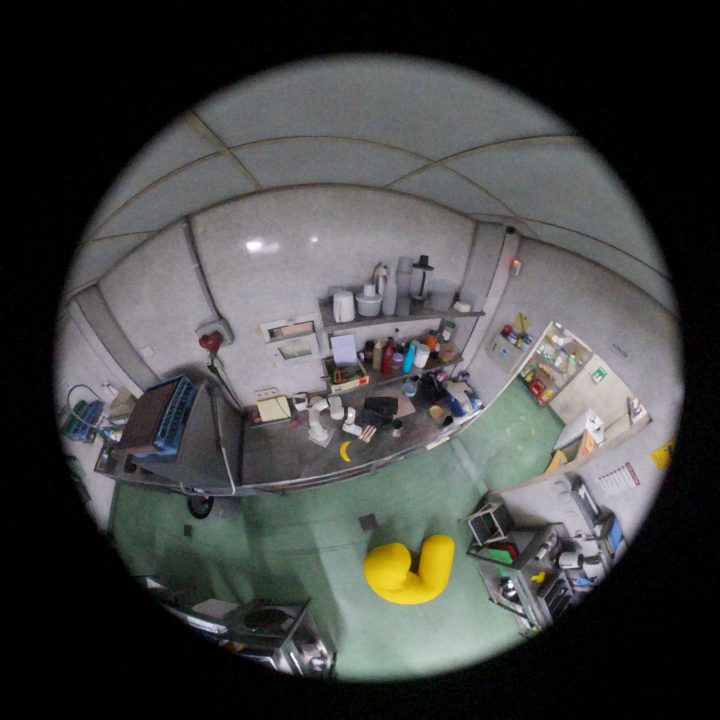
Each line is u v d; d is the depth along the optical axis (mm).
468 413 1343
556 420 2056
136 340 412
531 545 441
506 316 1006
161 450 347
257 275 655
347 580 768
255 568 666
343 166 303
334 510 1388
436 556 808
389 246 786
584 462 395
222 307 669
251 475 889
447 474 1699
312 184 427
